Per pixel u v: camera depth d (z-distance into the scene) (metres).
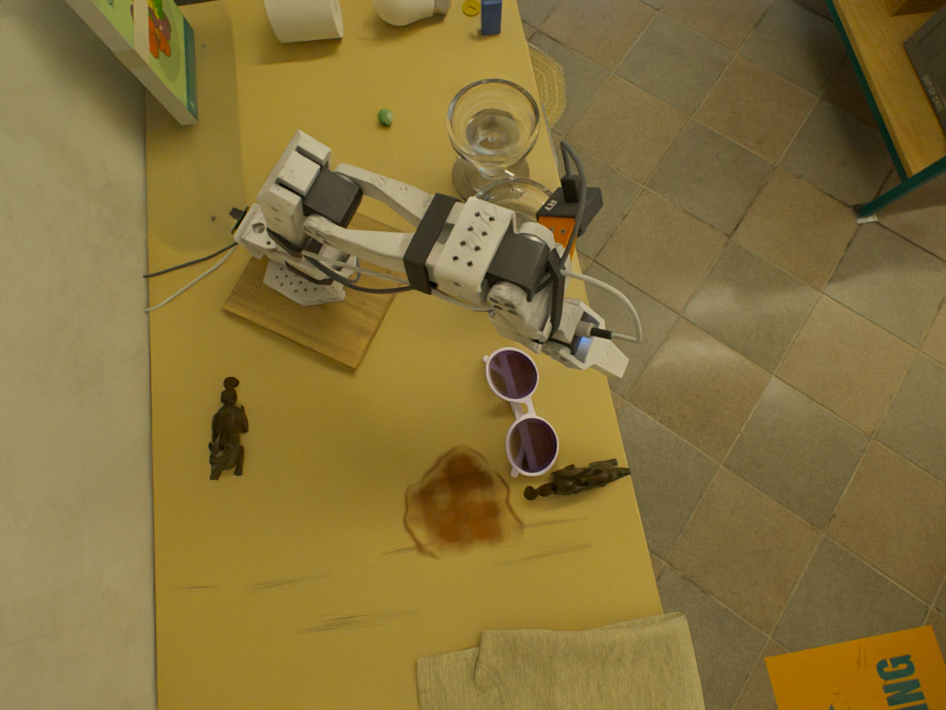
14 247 0.385
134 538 0.459
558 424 0.500
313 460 0.494
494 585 0.466
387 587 0.466
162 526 0.481
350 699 0.445
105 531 0.426
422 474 0.490
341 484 0.488
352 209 0.293
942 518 1.301
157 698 0.453
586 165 1.554
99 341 0.458
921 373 1.391
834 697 1.206
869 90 1.406
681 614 0.453
